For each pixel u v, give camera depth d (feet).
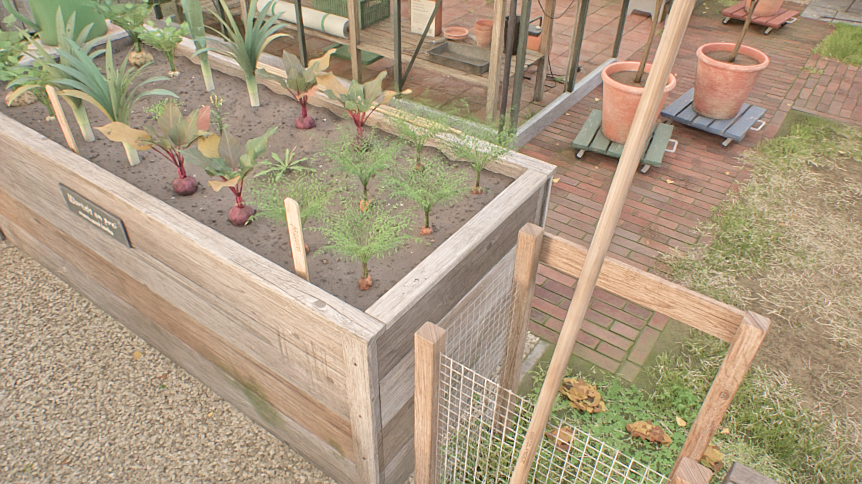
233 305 5.040
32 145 5.844
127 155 6.121
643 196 9.592
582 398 6.386
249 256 4.582
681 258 8.385
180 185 5.523
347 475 5.447
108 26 8.479
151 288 6.000
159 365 6.763
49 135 6.362
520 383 6.648
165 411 6.278
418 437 4.301
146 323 6.668
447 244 4.735
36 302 7.536
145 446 5.978
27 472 5.722
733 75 10.268
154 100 7.088
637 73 9.749
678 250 8.521
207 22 15.661
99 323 7.247
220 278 4.923
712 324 4.101
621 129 9.966
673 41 2.595
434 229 5.170
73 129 6.521
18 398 6.404
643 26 15.910
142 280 6.038
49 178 6.146
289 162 6.037
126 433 6.090
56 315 7.365
